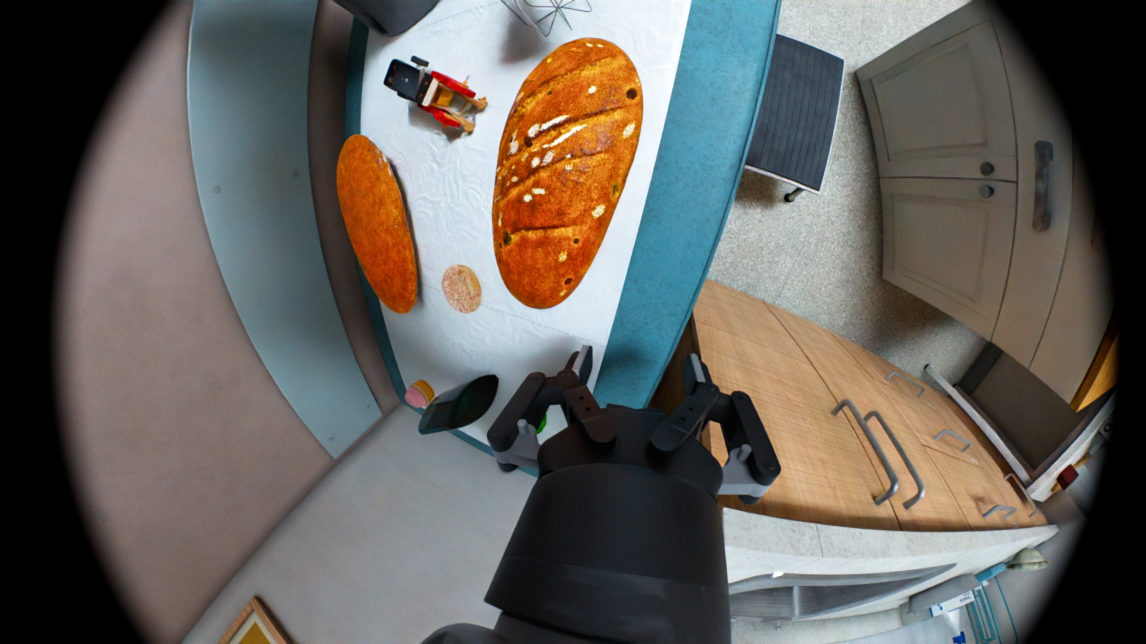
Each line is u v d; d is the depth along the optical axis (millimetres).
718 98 147
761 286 798
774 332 504
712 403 125
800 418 265
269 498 269
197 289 129
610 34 138
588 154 168
